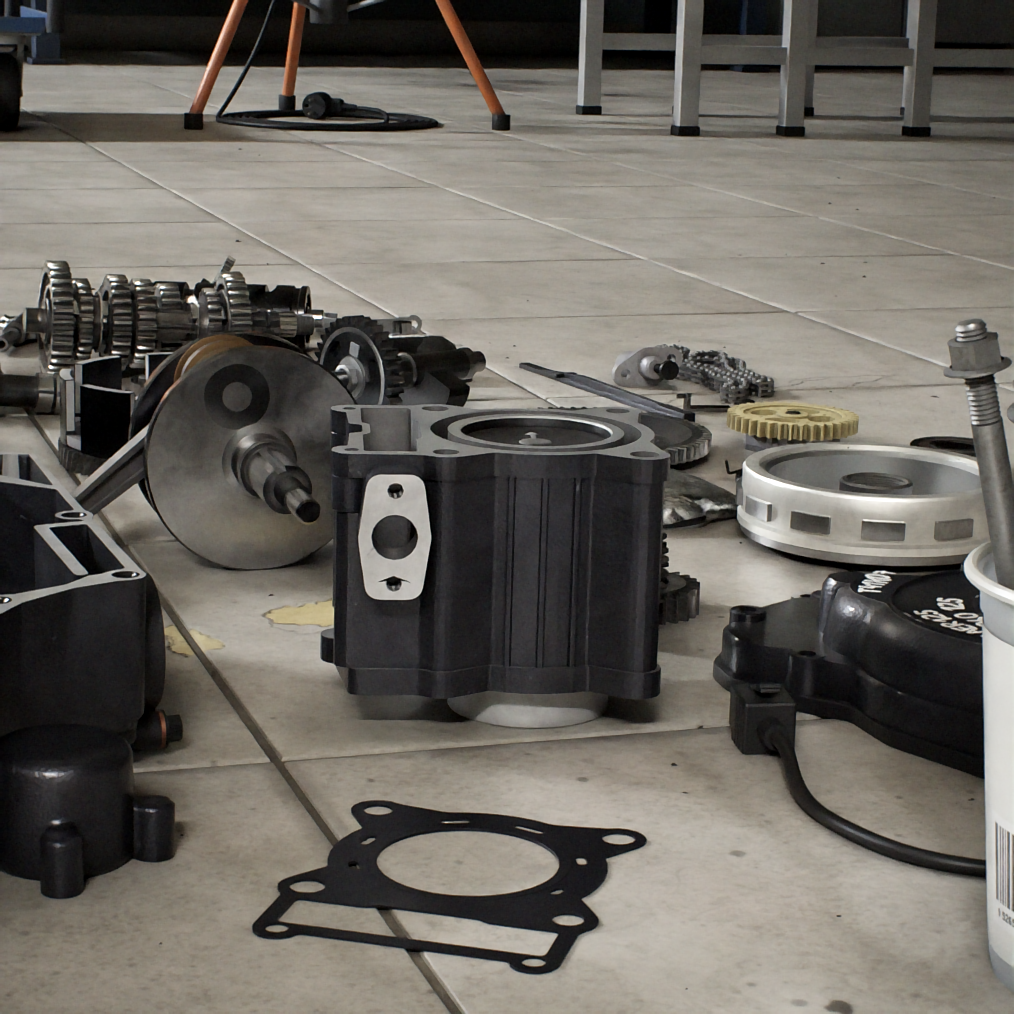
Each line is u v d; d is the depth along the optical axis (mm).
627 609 821
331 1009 619
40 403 1346
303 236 2191
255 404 1025
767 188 2741
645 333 1702
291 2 5522
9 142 3050
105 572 801
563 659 828
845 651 873
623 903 693
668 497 1183
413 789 781
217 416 1022
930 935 677
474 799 773
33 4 4735
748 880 713
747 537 1125
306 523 944
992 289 1973
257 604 990
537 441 850
